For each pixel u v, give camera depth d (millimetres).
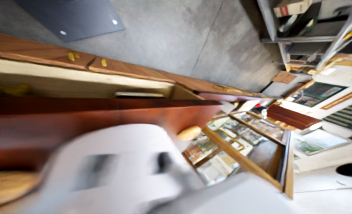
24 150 102
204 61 1269
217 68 1506
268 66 2428
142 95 410
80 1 515
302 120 2116
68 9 515
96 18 582
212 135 418
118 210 68
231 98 635
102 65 379
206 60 1273
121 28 665
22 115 80
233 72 1826
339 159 2671
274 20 1087
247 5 989
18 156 103
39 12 483
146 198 77
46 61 252
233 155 350
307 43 1526
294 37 1203
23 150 101
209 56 1247
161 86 481
